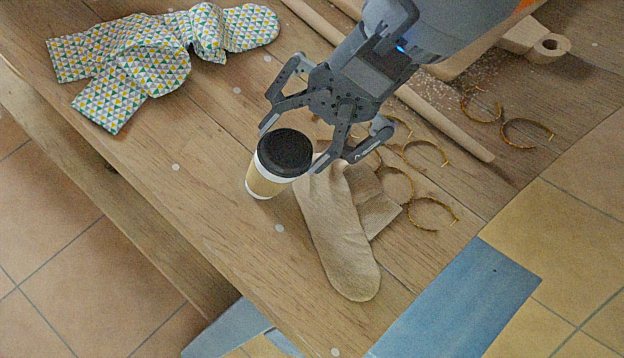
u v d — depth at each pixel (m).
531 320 1.467
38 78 0.818
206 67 0.834
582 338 1.455
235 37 0.847
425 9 0.491
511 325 1.459
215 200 0.744
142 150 0.773
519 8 0.484
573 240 1.559
